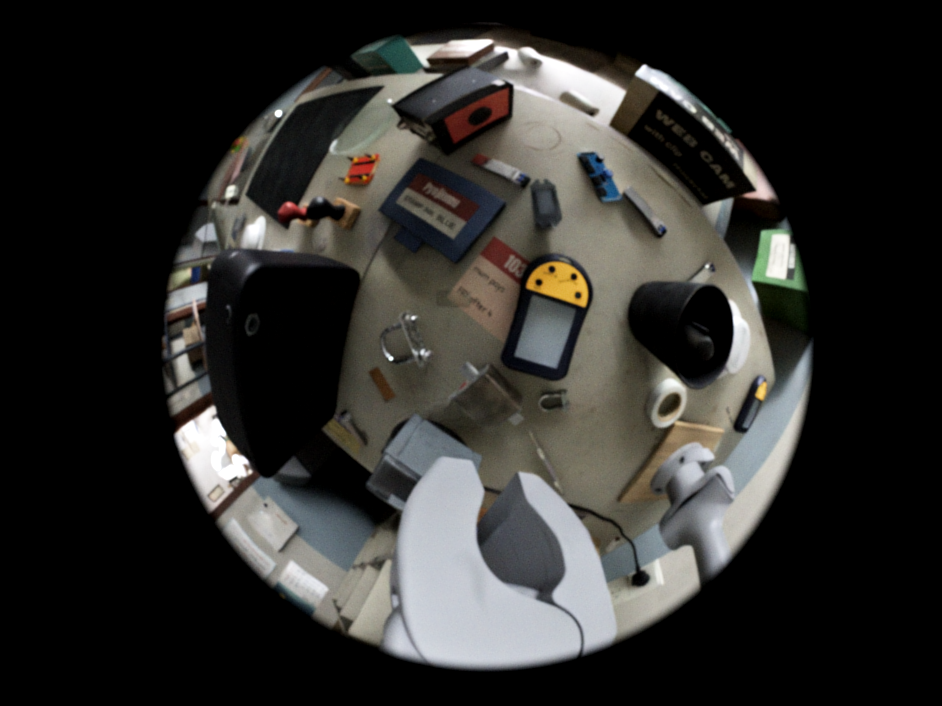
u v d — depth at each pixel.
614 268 0.202
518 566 0.071
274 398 0.138
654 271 0.193
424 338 0.252
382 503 1.528
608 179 0.172
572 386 0.241
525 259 0.214
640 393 0.230
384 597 0.276
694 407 0.220
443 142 0.156
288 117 0.153
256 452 0.106
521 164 0.186
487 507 0.315
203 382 0.770
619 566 0.274
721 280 0.170
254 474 0.810
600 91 0.174
